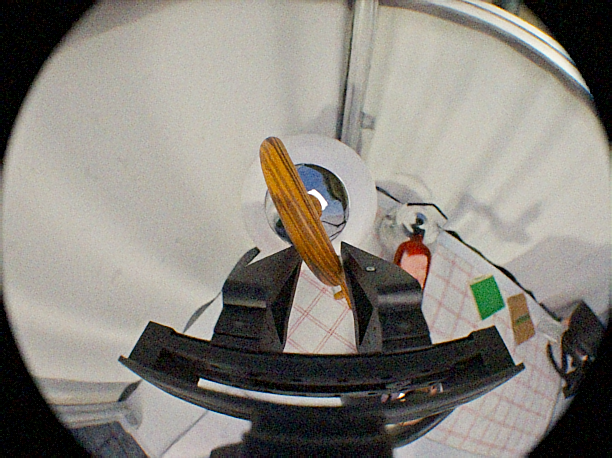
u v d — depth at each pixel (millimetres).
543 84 128
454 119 333
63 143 77
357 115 459
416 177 520
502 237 423
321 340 401
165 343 56
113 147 134
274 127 322
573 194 183
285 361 55
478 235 484
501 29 108
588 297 193
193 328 402
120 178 157
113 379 219
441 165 438
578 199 174
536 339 317
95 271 166
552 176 218
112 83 96
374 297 71
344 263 131
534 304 387
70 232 119
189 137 222
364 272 85
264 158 111
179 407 284
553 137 174
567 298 276
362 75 363
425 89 339
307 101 374
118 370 229
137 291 248
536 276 370
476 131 316
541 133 198
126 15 57
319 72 336
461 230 539
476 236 491
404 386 60
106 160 132
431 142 419
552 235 281
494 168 332
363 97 429
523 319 366
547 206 260
